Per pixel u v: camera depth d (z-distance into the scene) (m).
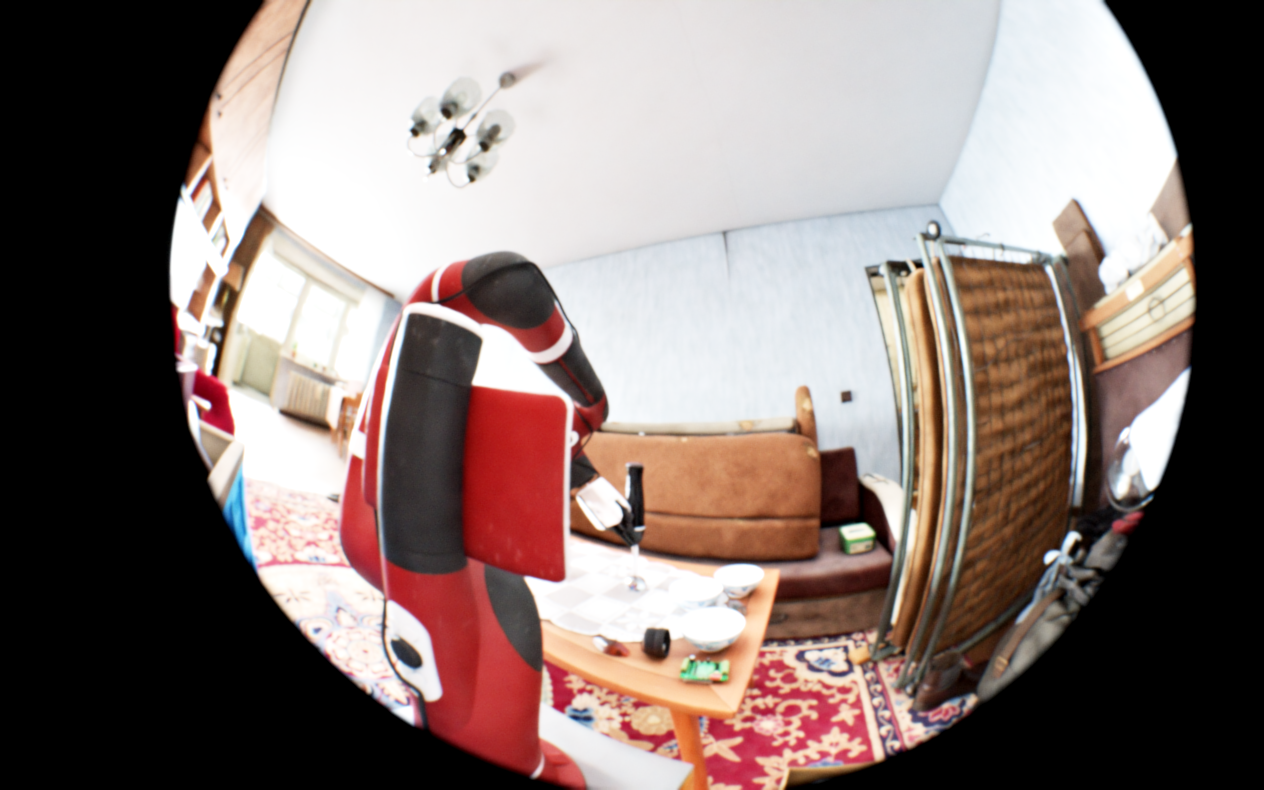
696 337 2.193
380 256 2.615
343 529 0.110
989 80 0.873
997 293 0.561
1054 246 0.764
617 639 0.296
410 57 0.871
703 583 0.501
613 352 2.345
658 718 0.220
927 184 1.832
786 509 0.915
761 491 0.984
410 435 0.139
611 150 1.772
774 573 0.580
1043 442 0.384
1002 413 0.444
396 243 2.427
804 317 2.007
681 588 0.487
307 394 1.844
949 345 0.507
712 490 1.041
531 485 0.174
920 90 1.160
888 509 0.836
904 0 0.715
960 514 0.379
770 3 0.919
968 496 0.361
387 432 0.132
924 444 0.557
